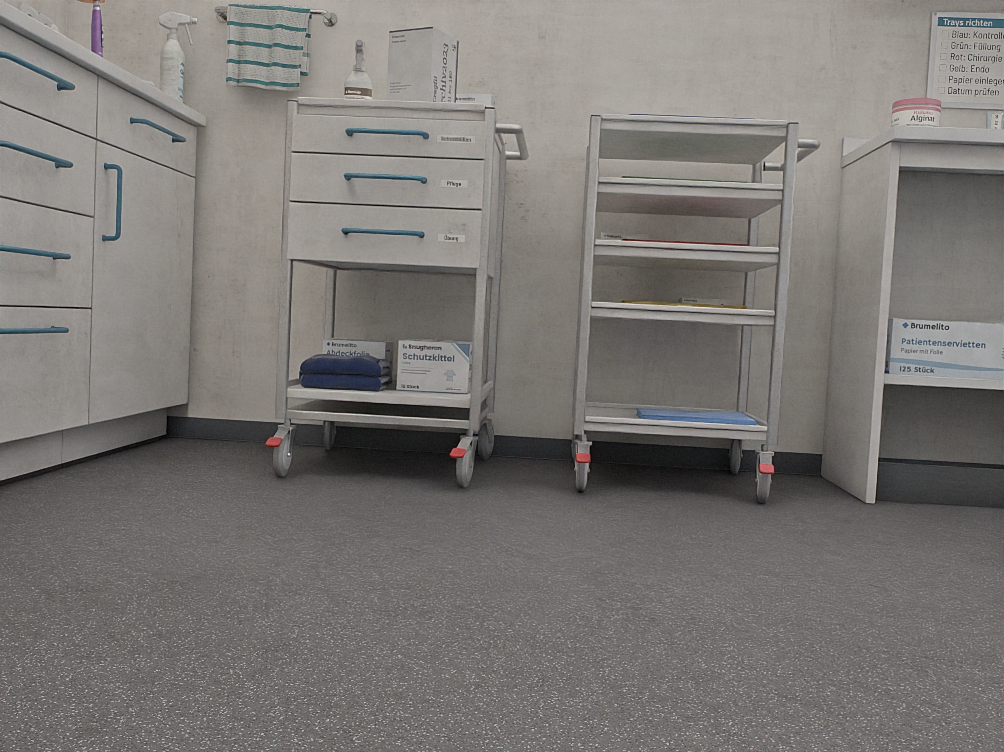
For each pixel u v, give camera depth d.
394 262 2.137
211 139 2.673
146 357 2.407
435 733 0.880
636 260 2.285
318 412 2.186
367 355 2.397
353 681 0.994
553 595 1.343
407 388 2.277
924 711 0.991
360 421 2.180
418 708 0.934
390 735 0.871
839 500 2.236
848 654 1.157
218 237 2.686
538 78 2.606
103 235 2.146
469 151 2.114
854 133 2.559
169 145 2.475
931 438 2.586
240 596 1.265
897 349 2.246
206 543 1.535
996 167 2.165
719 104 2.578
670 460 2.631
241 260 2.685
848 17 2.545
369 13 2.627
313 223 2.144
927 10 2.531
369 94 2.476
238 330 2.695
